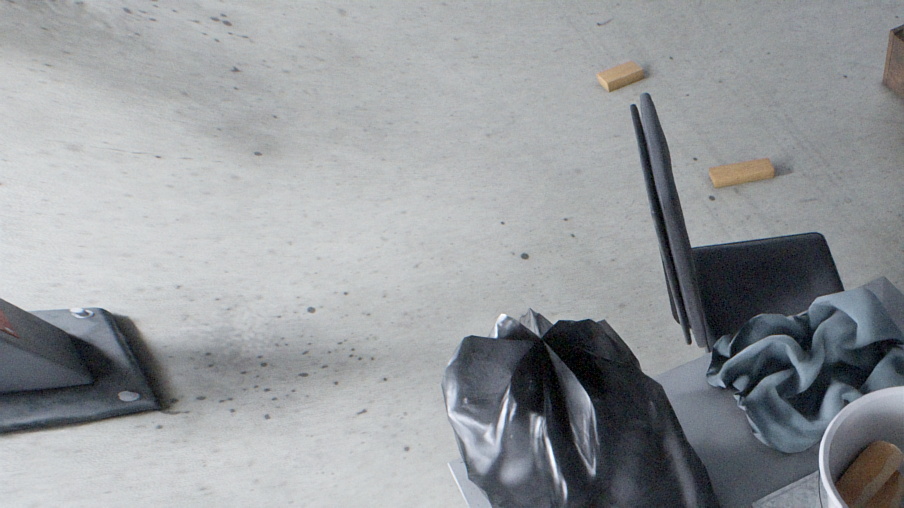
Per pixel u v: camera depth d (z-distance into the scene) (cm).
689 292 161.8
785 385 130.6
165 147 283.3
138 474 211.0
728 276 194.4
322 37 328.7
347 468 213.5
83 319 235.3
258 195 276.0
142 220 263.6
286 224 269.4
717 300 189.1
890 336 131.4
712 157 303.3
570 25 352.5
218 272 254.3
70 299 243.0
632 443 80.9
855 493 101.3
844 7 368.7
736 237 275.8
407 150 297.1
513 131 308.2
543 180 291.6
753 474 123.3
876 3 370.5
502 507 88.0
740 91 330.1
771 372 133.9
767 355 132.1
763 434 123.0
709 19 361.0
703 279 194.6
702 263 198.2
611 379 78.0
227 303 247.2
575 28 351.5
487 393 80.9
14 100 284.4
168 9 321.6
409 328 245.2
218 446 216.7
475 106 315.7
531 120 312.9
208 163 281.9
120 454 214.3
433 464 214.9
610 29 352.8
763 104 325.0
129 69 301.2
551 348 79.1
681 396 132.8
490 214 279.1
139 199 268.5
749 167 293.7
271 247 262.6
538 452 83.2
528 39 344.3
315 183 282.4
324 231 269.0
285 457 215.2
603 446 79.8
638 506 86.4
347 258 262.3
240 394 227.3
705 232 277.1
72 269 249.4
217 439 218.0
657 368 238.1
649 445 81.4
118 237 258.5
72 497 206.8
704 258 199.5
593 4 362.7
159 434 218.3
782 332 135.4
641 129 159.8
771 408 126.4
